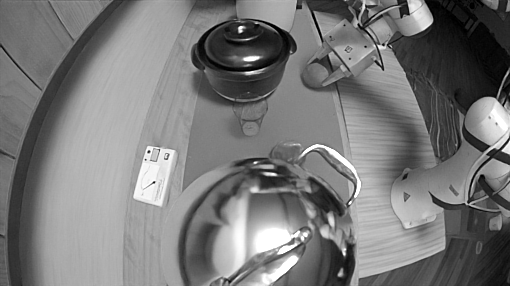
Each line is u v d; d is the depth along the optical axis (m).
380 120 0.549
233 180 0.223
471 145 0.187
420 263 0.897
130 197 0.390
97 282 0.224
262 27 0.403
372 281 0.897
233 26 0.392
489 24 1.875
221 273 0.163
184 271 0.171
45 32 0.126
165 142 0.451
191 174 0.415
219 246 0.176
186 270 0.171
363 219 0.424
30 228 0.118
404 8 0.238
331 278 0.166
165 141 0.452
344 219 0.210
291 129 0.463
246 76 0.367
